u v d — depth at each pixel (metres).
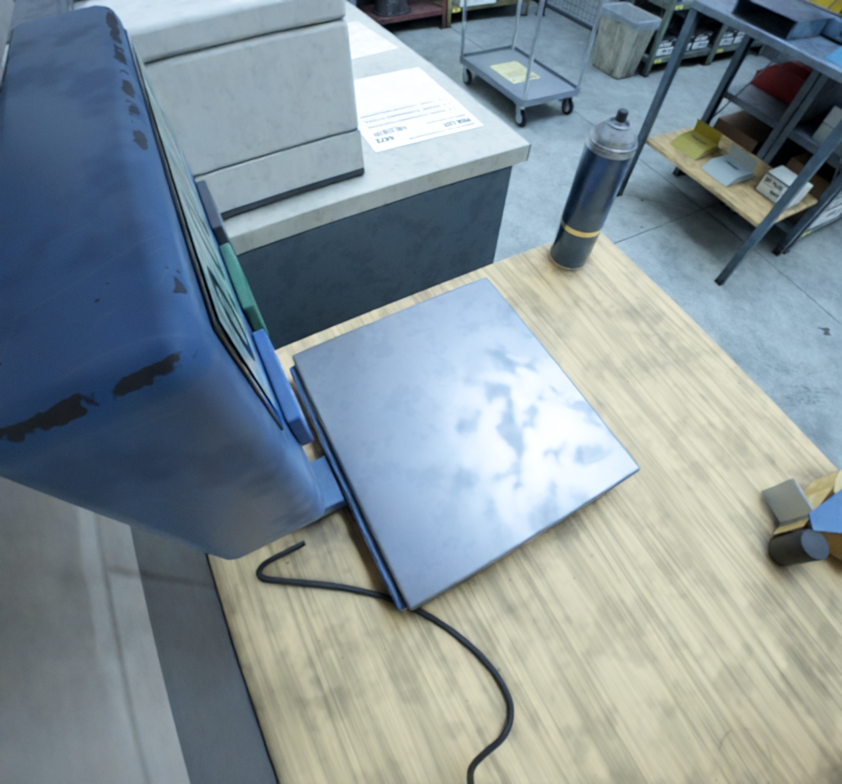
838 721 0.375
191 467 0.099
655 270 1.891
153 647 0.287
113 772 0.199
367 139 0.708
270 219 0.600
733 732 0.374
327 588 0.440
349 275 0.758
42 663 0.192
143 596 0.306
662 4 2.581
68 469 0.078
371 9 3.122
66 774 0.173
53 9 0.421
